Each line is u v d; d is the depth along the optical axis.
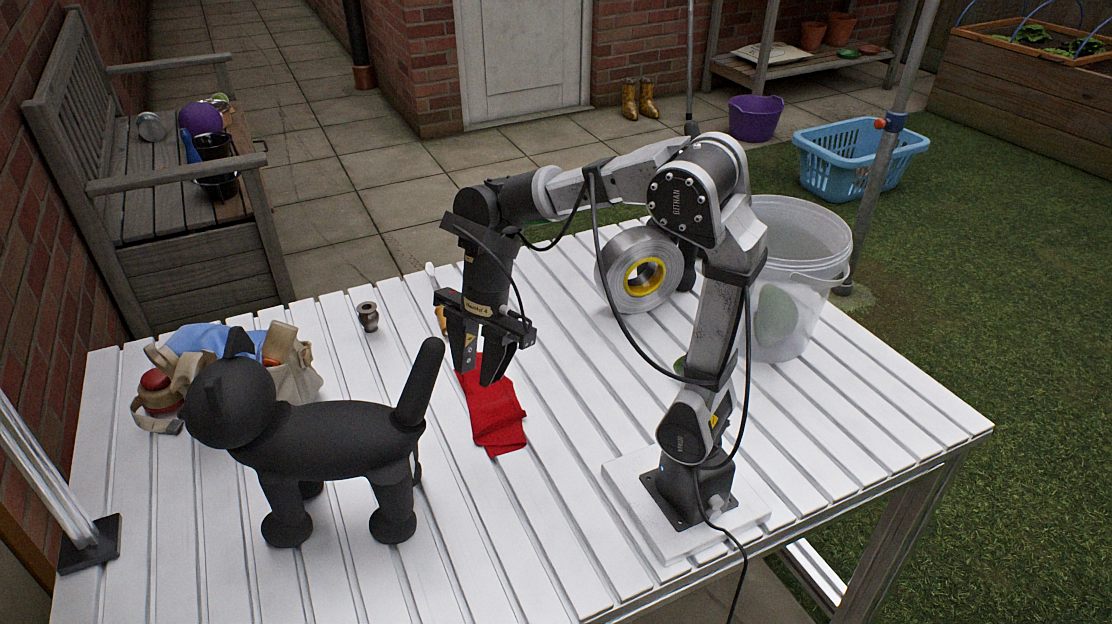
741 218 0.593
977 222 2.934
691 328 1.102
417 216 2.971
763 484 0.846
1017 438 1.919
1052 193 3.159
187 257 2.009
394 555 0.778
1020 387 2.090
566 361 1.036
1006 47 3.518
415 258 2.691
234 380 0.667
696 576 0.772
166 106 4.084
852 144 3.295
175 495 0.832
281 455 0.702
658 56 4.046
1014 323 2.352
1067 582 1.559
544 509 0.816
